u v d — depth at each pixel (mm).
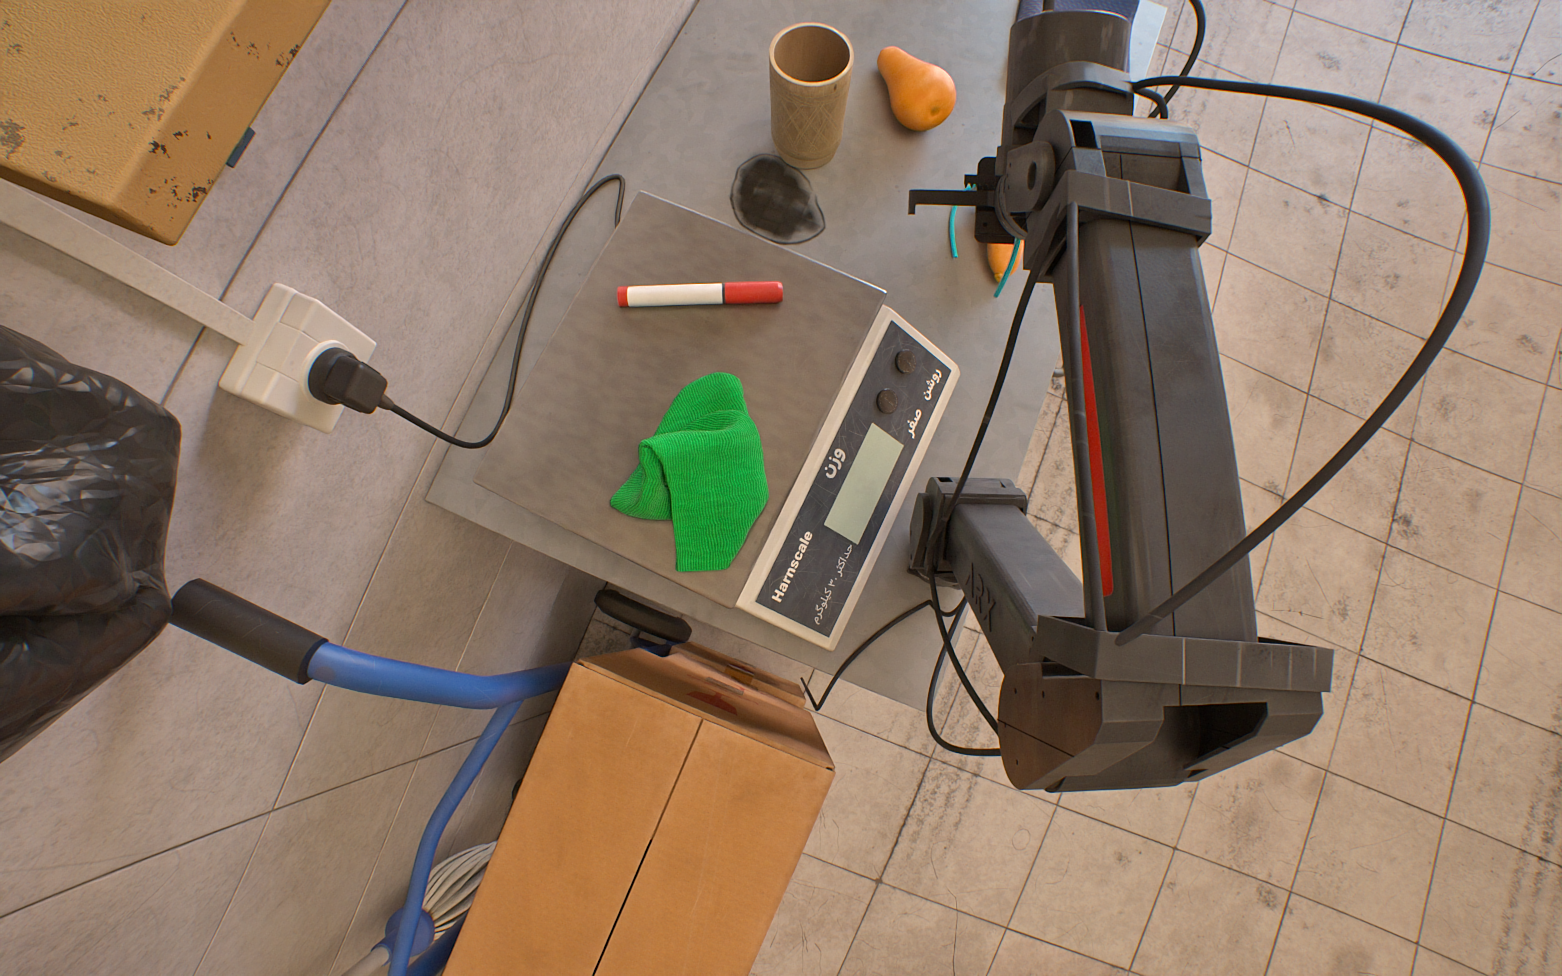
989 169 470
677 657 1066
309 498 502
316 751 633
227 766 512
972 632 1480
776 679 1346
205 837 516
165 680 424
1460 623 1480
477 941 554
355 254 450
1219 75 1716
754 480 551
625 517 559
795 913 1386
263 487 451
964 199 463
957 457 667
